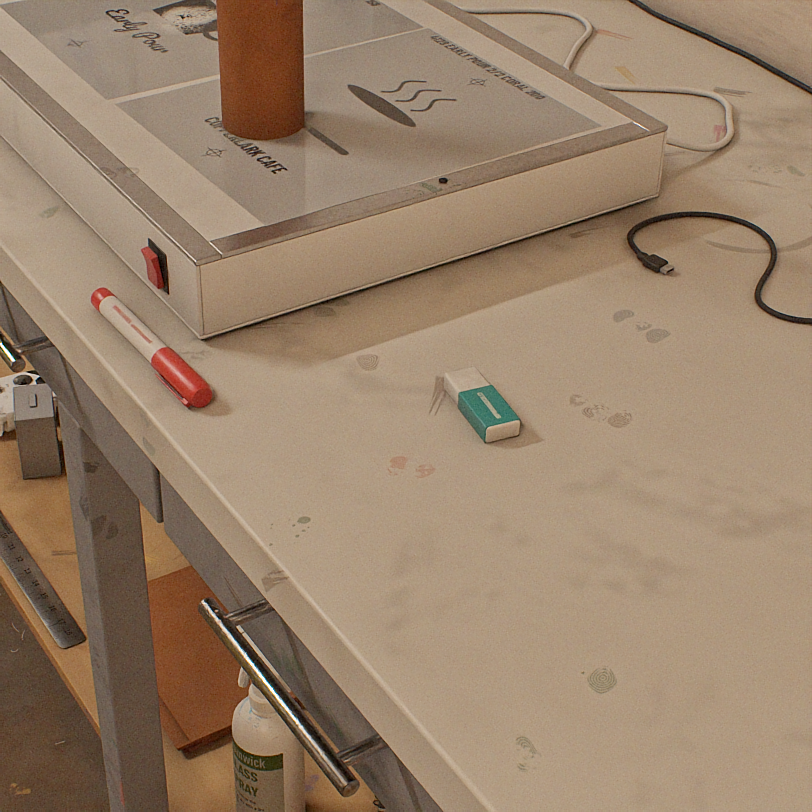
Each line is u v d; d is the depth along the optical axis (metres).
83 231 1.086
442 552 0.813
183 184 1.015
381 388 0.936
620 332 0.994
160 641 1.717
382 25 1.249
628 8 1.462
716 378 0.953
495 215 1.055
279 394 0.928
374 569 0.801
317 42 1.217
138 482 1.099
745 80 1.329
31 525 1.900
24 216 1.102
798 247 1.090
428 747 0.709
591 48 1.379
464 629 0.766
